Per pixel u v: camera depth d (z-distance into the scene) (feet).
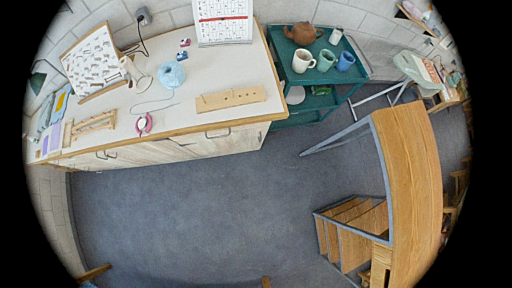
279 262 3.719
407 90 4.801
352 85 5.363
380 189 4.255
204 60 2.074
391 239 1.200
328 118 4.952
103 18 1.429
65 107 1.895
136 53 2.182
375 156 4.590
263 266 3.686
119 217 3.927
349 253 2.428
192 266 3.629
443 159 4.426
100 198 4.051
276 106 1.880
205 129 1.845
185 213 4.124
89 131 1.682
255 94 1.848
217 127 1.853
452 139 4.780
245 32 2.034
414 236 1.037
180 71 1.782
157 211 4.096
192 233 3.959
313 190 4.333
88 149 1.700
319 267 3.599
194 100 1.898
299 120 4.495
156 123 1.816
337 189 4.322
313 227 4.018
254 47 2.143
